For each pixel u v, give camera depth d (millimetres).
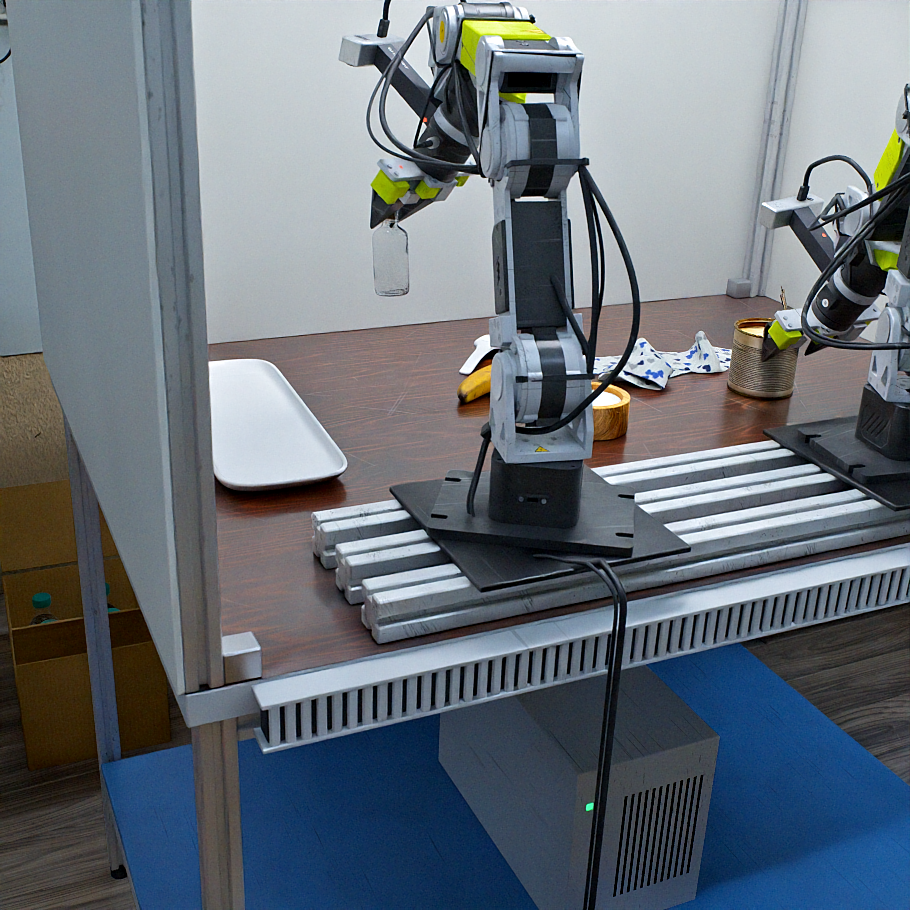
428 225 1717
